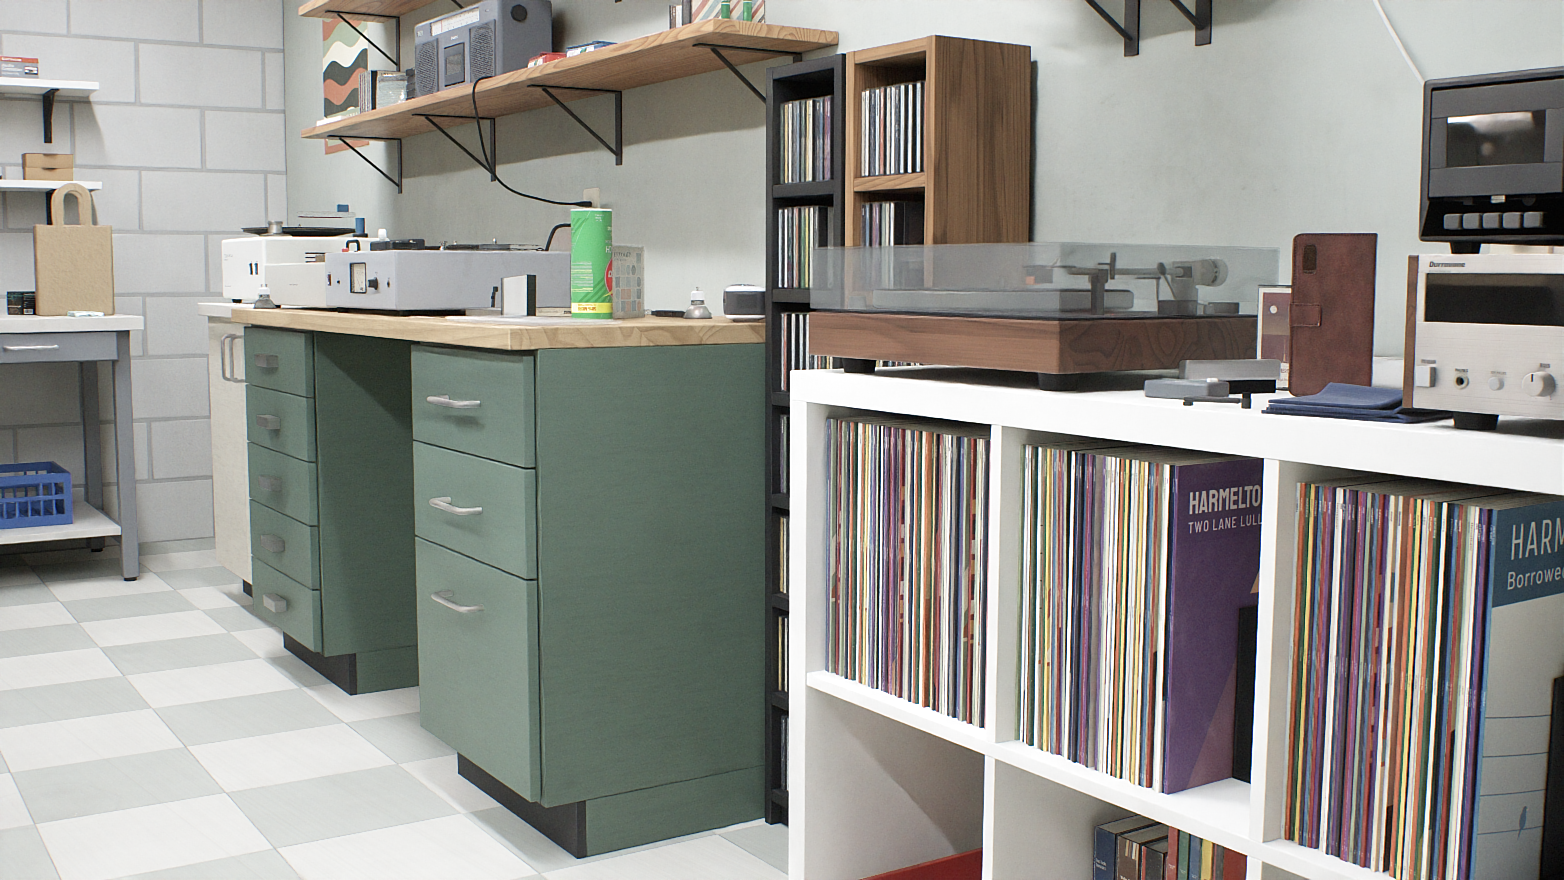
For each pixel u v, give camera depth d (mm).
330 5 4007
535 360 2223
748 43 2497
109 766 2732
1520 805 1211
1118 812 1733
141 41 4876
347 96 4590
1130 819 1727
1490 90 1131
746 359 2407
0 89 4579
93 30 4792
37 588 4288
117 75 4844
